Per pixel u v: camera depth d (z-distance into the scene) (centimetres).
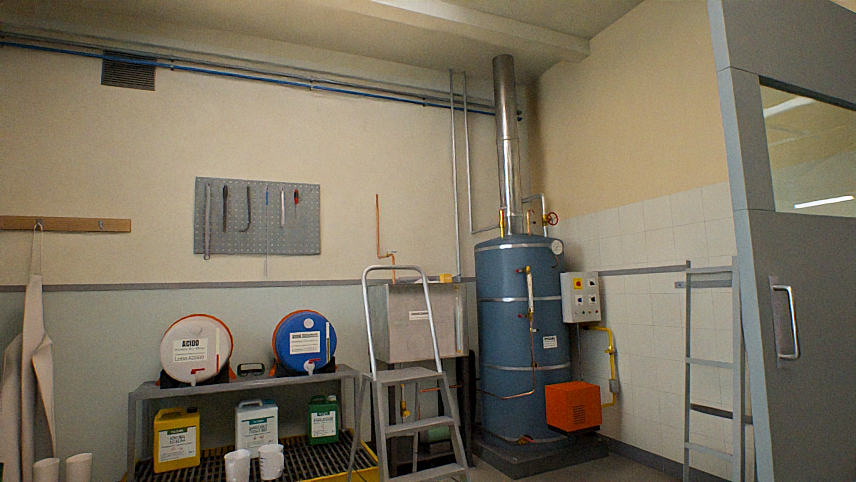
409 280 313.9
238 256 287.6
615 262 302.2
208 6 272.8
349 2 257.2
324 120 321.3
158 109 277.8
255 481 216.9
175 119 281.2
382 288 284.3
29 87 250.9
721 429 232.8
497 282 301.3
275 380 245.8
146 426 249.8
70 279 249.3
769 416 108.6
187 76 286.9
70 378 244.1
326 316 306.3
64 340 245.0
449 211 354.8
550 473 271.7
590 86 325.3
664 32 267.9
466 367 294.6
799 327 117.6
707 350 241.2
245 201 291.3
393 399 272.0
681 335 255.8
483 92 376.3
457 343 292.8
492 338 301.9
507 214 330.0
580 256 333.3
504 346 295.1
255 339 286.1
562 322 300.2
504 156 335.4
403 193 340.3
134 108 272.3
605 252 310.6
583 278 300.3
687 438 234.8
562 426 261.9
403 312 279.9
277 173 303.6
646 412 276.8
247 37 305.4
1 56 246.8
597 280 305.2
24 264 241.3
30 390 227.6
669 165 264.6
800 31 135.9
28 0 254.9
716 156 237.9
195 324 232.7
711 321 239.4
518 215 329.2
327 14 286.3
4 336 234.1
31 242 243.7
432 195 350.2
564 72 351.6
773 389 110.3
